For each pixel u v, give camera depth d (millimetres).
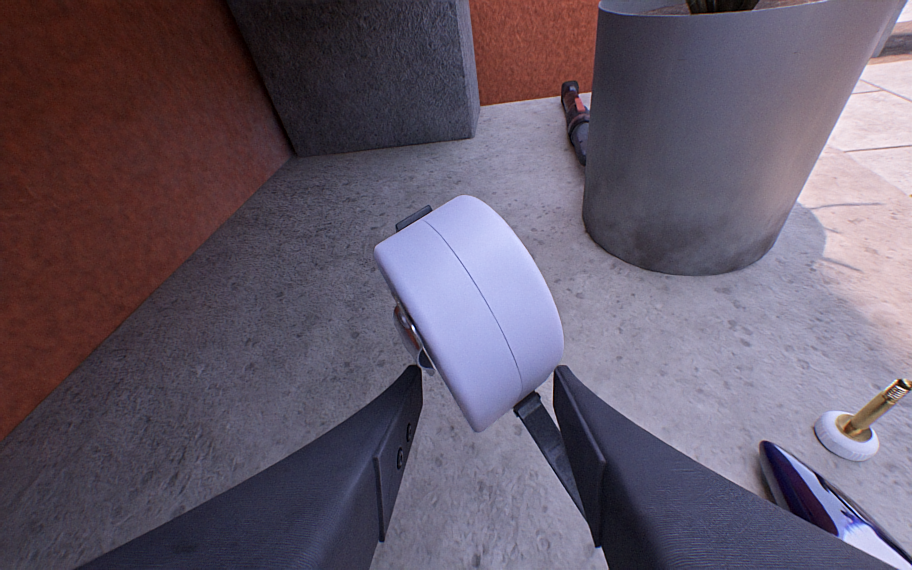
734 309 259
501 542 180
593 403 90
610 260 316
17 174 288
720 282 279
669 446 72
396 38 480
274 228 448
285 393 265
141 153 382
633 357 244
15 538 218
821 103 204
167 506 218
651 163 248
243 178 518
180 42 430
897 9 1837
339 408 249
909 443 184
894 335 227
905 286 252
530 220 378
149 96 392
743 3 224
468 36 524
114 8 361
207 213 458
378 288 335
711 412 210
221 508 57
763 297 263
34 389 294
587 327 267
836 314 244
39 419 282
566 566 170
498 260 84
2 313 277
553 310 88
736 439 198
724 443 197
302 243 412
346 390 259
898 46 2041
